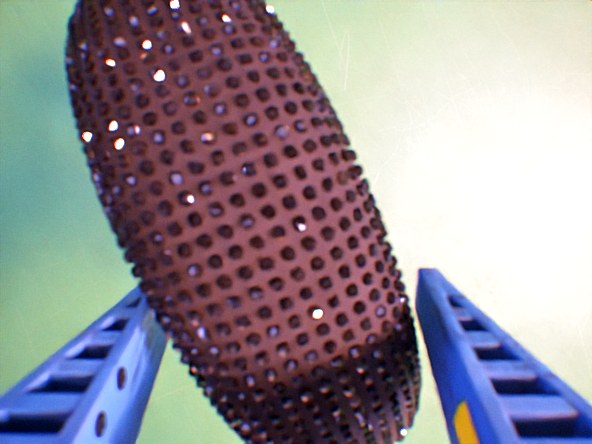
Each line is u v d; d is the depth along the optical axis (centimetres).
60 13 40.5
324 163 8.2
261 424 9.3
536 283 41.1
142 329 9.1
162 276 8.3
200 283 8.1
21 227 43.0
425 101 39.7
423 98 39.7
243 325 8.1
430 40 39.1
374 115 40.1
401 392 10.2
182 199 7.8
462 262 41.2
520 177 40.1
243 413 9.2
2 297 43.9
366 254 8.6
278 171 8.0
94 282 43.3
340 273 8.3
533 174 40.0
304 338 8.3
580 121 39.3
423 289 10.4
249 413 9.0
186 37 8.5
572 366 41.8
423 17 39.0
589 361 41.6
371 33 39.3
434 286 10.2
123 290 43.2
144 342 9.2
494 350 8.4
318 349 8.5
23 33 40.9
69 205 42.5
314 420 9.2
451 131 39.9
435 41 39.1
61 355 8.2
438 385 9.3
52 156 42.1
